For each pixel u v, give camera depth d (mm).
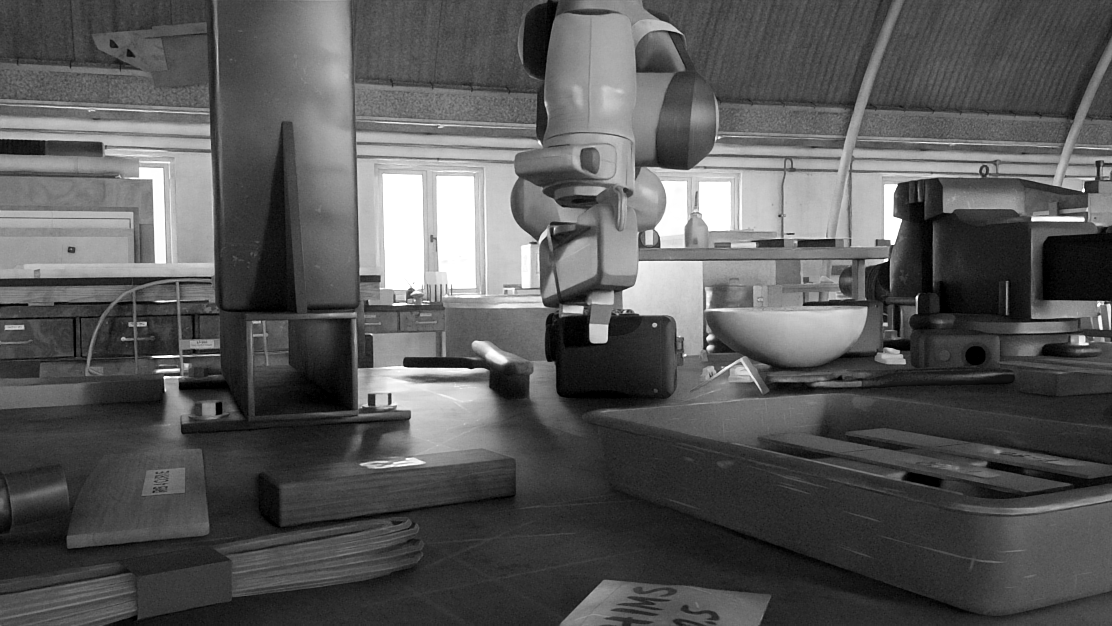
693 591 350
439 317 6768
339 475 493
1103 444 485
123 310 4758
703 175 9458
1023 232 1389
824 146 9403
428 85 7911
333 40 853
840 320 1211
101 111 7346
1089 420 796
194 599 347
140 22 7108
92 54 7120
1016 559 339
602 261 883
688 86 1040
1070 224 1404
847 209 9941
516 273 8824
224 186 827
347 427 799
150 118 7469
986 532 337
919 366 1174
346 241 861
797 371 1216
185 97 7410
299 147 846
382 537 390
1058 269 1362
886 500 370
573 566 407
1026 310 1387
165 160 7899
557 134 964
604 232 888
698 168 9327
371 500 495
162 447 719
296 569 369
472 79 8024
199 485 548
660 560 415
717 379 1131
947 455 497
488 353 1065
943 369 1073
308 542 375
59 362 5031
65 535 473
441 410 893
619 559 417
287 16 840
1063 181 10819
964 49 9296
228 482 590
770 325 1189
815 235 9829
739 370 1104
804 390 1016
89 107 7225
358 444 716
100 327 4728
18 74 7012
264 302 840
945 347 1129
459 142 8621
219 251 830
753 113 8927
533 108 8269
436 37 7772
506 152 8763
